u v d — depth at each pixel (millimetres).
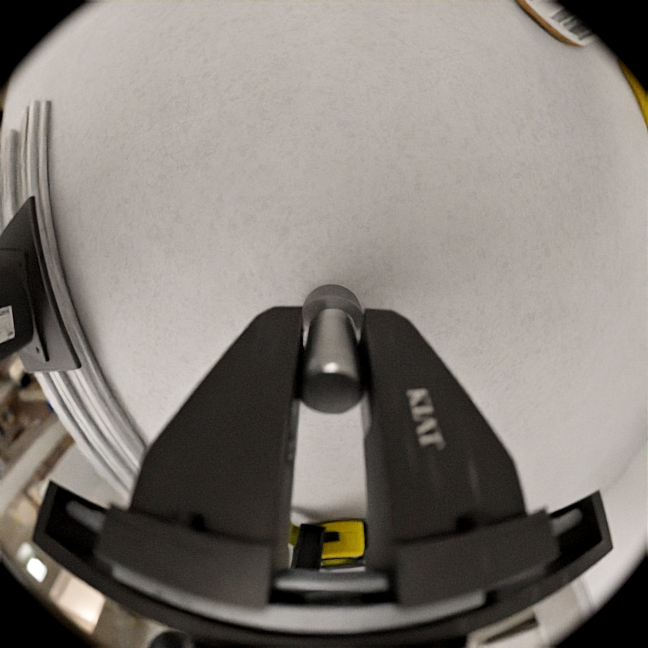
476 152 96
